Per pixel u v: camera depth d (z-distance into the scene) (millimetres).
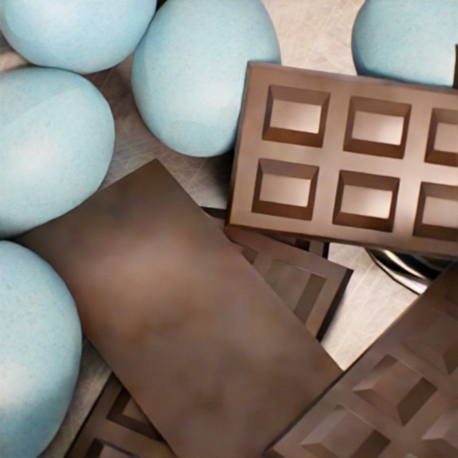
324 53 542
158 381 430
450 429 409
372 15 487
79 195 467
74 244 462
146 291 450
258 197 469
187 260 457
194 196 501
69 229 466
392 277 477
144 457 426
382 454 403
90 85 475
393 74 480
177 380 430
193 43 470
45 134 452
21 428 408
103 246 462
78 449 428
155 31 482
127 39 480
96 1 460
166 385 429
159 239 463
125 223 467
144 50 482
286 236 480
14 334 406
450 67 472
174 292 450
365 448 400
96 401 440
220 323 442
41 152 451
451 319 446
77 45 464
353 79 466
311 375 430
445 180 467
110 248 461
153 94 475
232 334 439
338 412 410
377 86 465
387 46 479
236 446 415
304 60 540
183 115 471
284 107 464
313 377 429
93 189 474
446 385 428
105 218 469
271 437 417
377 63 483
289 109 464
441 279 465
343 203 466
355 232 471
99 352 437
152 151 514
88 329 442
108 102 529
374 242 471
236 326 441
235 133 479
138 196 474
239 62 471
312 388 427
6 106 454
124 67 540
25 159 451
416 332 441
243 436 417
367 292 474
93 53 472
